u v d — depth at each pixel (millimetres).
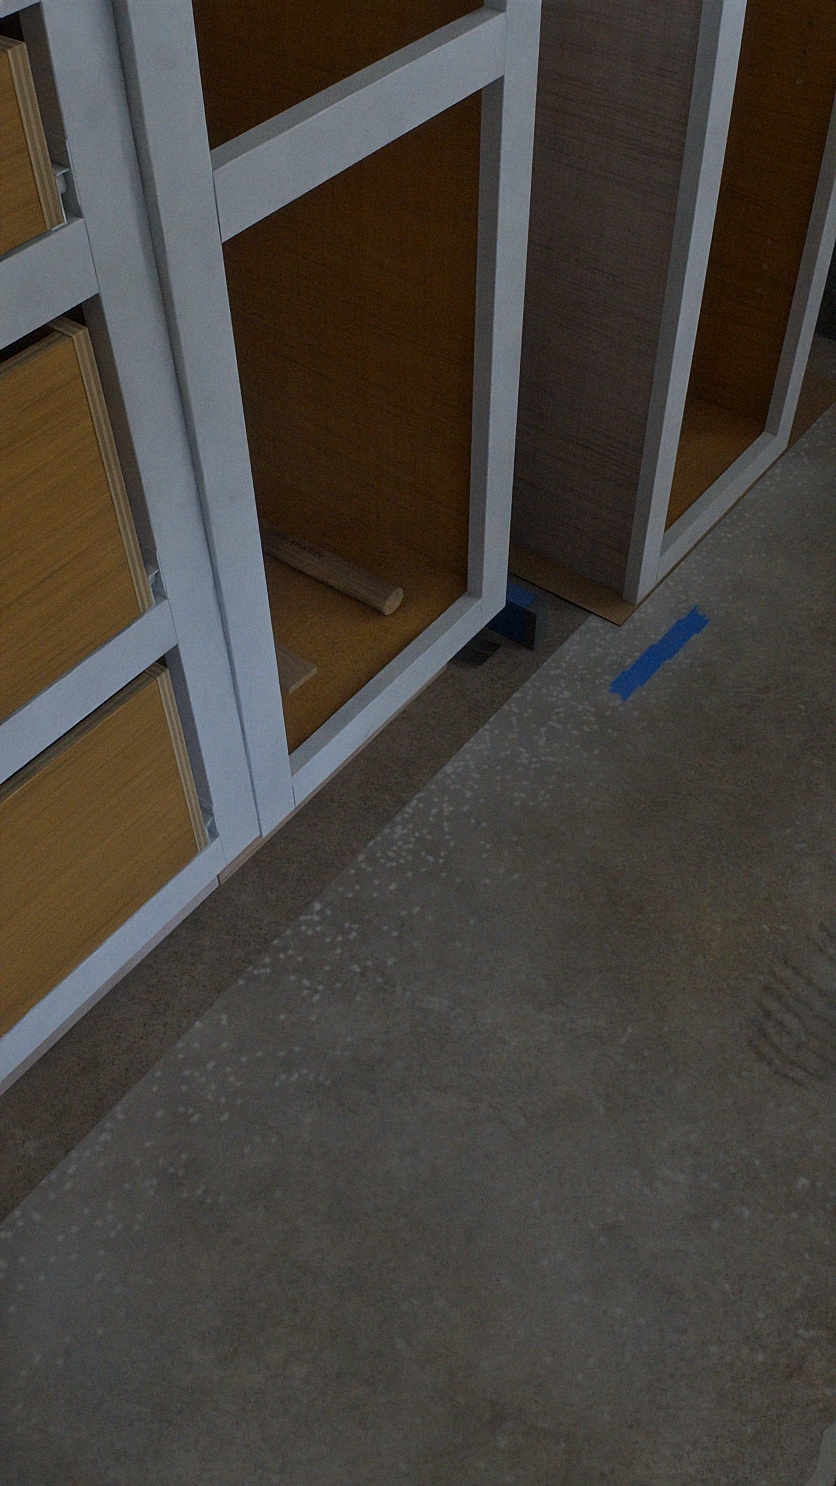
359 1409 1017
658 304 1322
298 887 1333
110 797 981
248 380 1394
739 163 1561
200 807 1120
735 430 1756
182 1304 1070
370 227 1154
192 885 1136
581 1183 1133
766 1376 1030
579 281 1364
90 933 1043
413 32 1003
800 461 1783
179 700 1019
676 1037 1222
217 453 889
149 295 785
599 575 1613
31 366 737
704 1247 1097
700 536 1673
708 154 1195
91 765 945
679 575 1637
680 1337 1050
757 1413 1012
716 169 1223
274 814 1193
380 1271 1086
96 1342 1050
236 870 1348
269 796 1170
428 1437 1003
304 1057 1211
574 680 1520
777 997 1249
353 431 1337
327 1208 1120
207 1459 993
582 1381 1029
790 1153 1149
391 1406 1018
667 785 1417
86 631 875
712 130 1180
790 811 1393
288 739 1221
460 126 1030
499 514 1283
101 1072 1204
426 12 985
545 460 1550
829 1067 1202
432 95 900
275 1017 1238
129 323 782
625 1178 1135
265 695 1084
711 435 1749
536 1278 1081
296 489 1459
